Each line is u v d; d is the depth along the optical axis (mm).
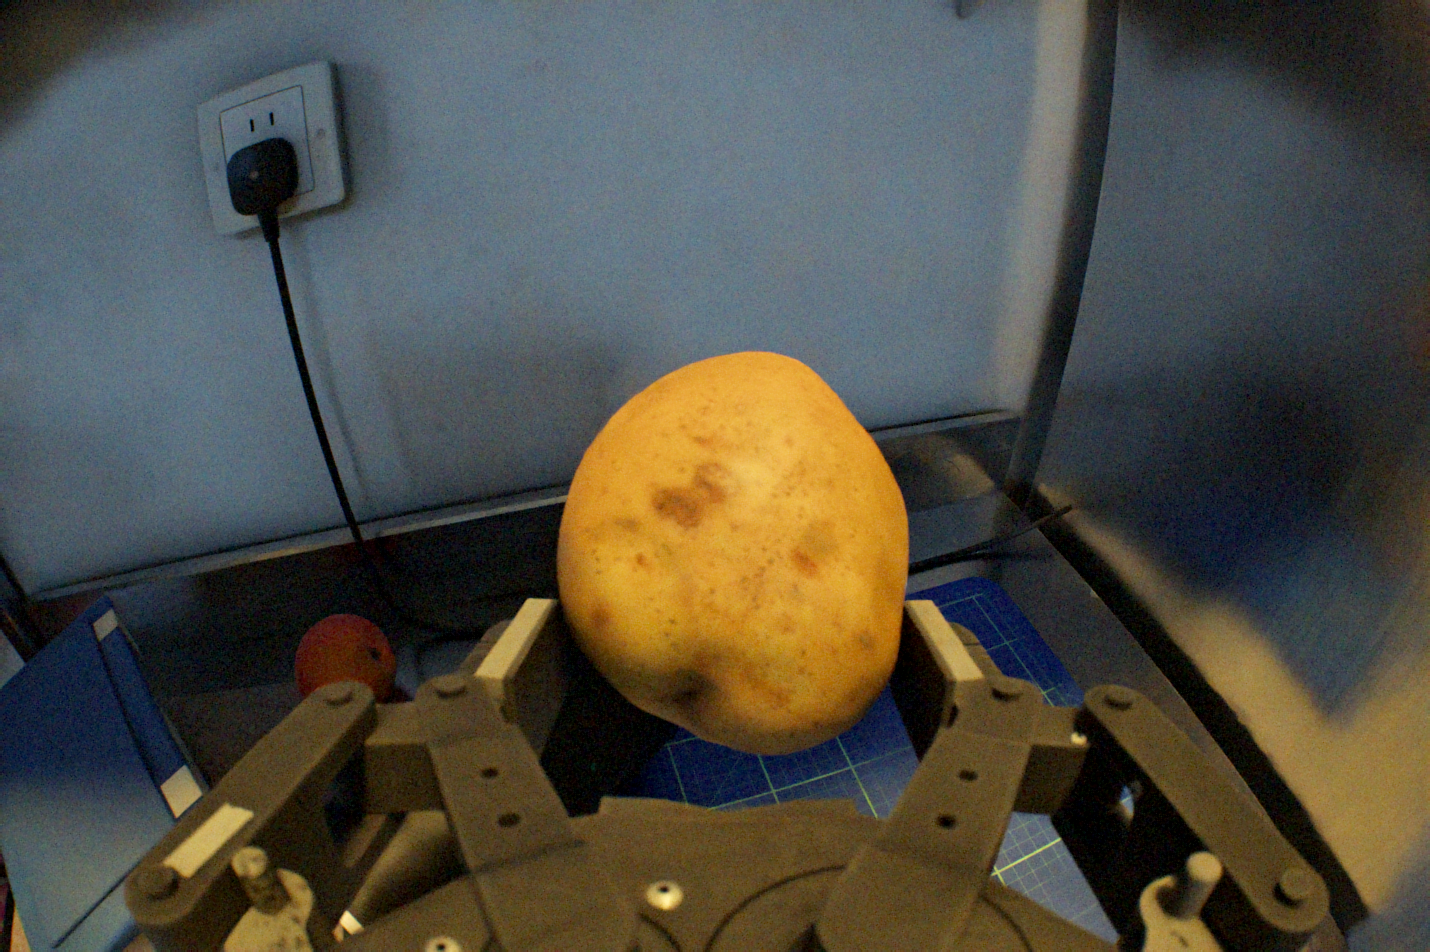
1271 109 244
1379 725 234
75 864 164
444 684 95
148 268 291
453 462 452
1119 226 410
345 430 410
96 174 237
